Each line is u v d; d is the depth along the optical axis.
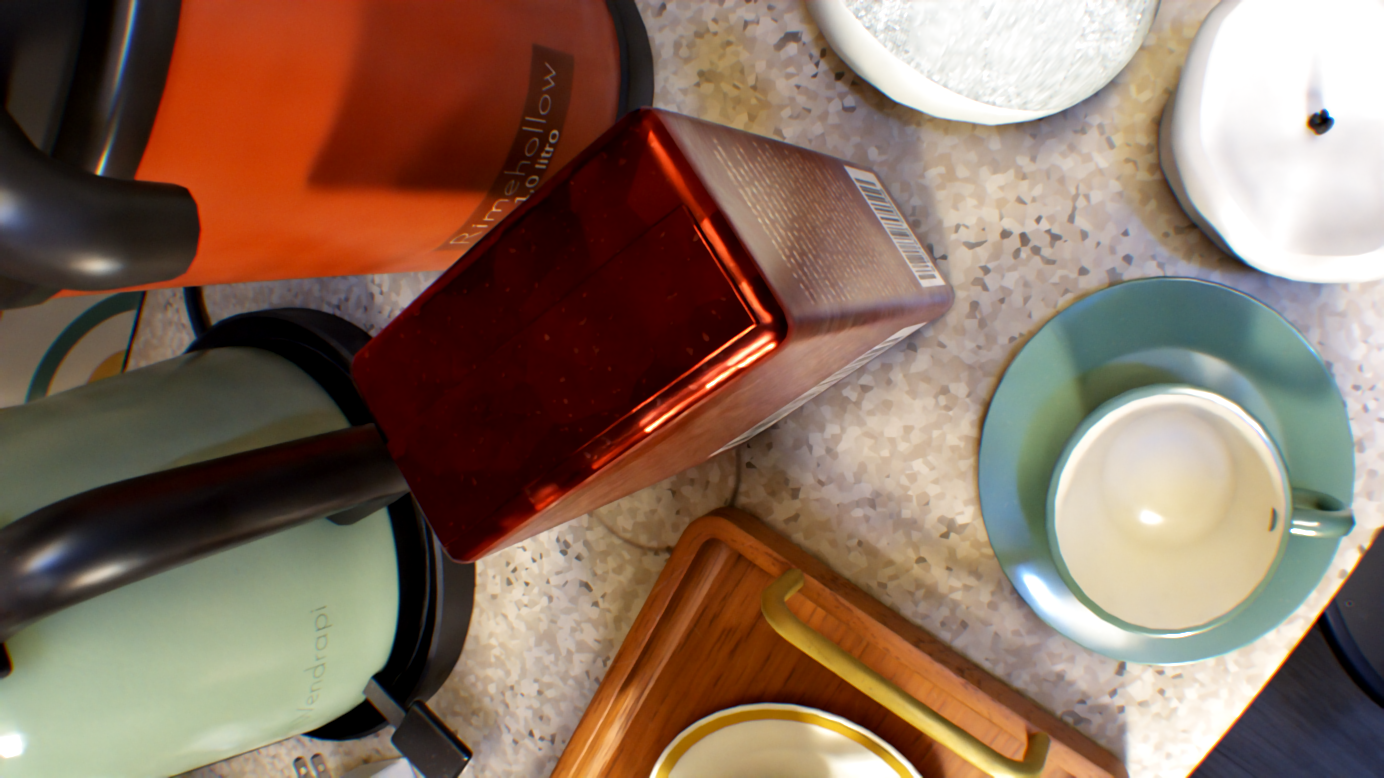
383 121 0.226
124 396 0.308
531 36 0.270
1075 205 0.292
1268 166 0.210
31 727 0.231
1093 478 0.277
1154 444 0.283
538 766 0.394
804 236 0.206
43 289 0.177
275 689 0.320
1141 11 0.229
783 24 0.317
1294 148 0.208
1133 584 0.262
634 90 0.324
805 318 0.181
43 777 0.239
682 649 0.355
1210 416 0.257
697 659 0.353
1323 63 0.199
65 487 0.261
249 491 0.240
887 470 0.325
